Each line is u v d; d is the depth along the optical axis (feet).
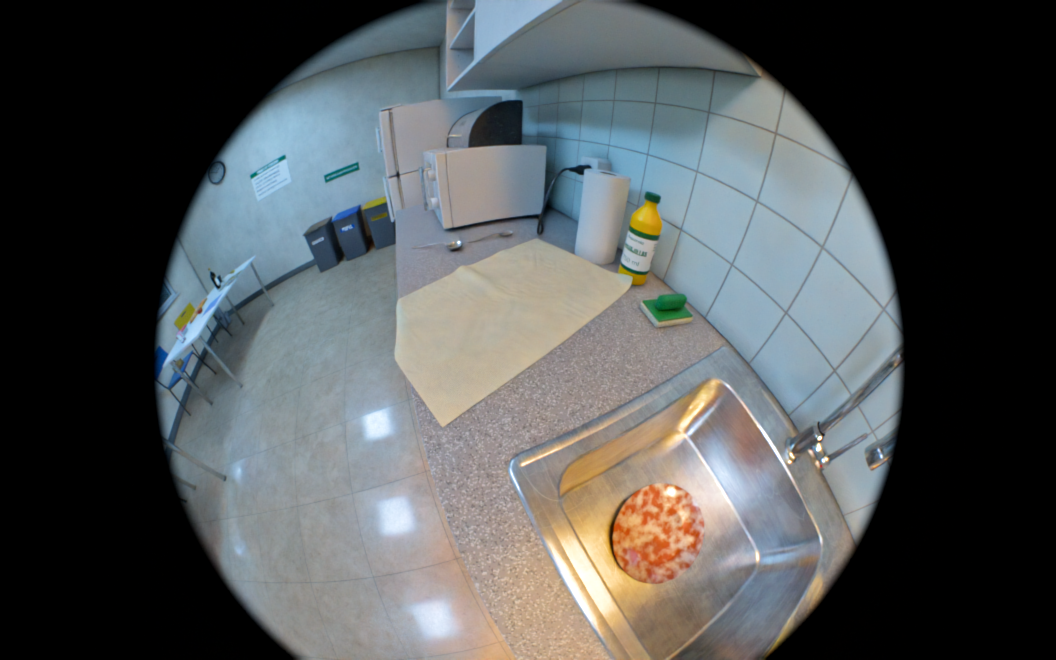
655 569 1.037
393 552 2.779
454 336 1.416
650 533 1.205
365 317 6.049
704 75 0.585
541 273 1.859
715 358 1.369
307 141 4.532
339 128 4.975
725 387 1.258
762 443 1.033
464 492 0.897
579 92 1.559
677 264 1.705
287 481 3.090
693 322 1.597
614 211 1.644
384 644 1.679
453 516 0.832
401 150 2.658
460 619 2.232
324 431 3.916
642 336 1.471
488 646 1.965
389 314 6.108
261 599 1.290
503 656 1.861
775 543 0.839
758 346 1.247
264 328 5.902
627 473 1.481
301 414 4.071
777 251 0.899
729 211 1.096
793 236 0.753
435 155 1.734
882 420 0.361
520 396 1.187
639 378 1.269
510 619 0.582
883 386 0.365
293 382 4.573
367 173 7.196
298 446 3.606
